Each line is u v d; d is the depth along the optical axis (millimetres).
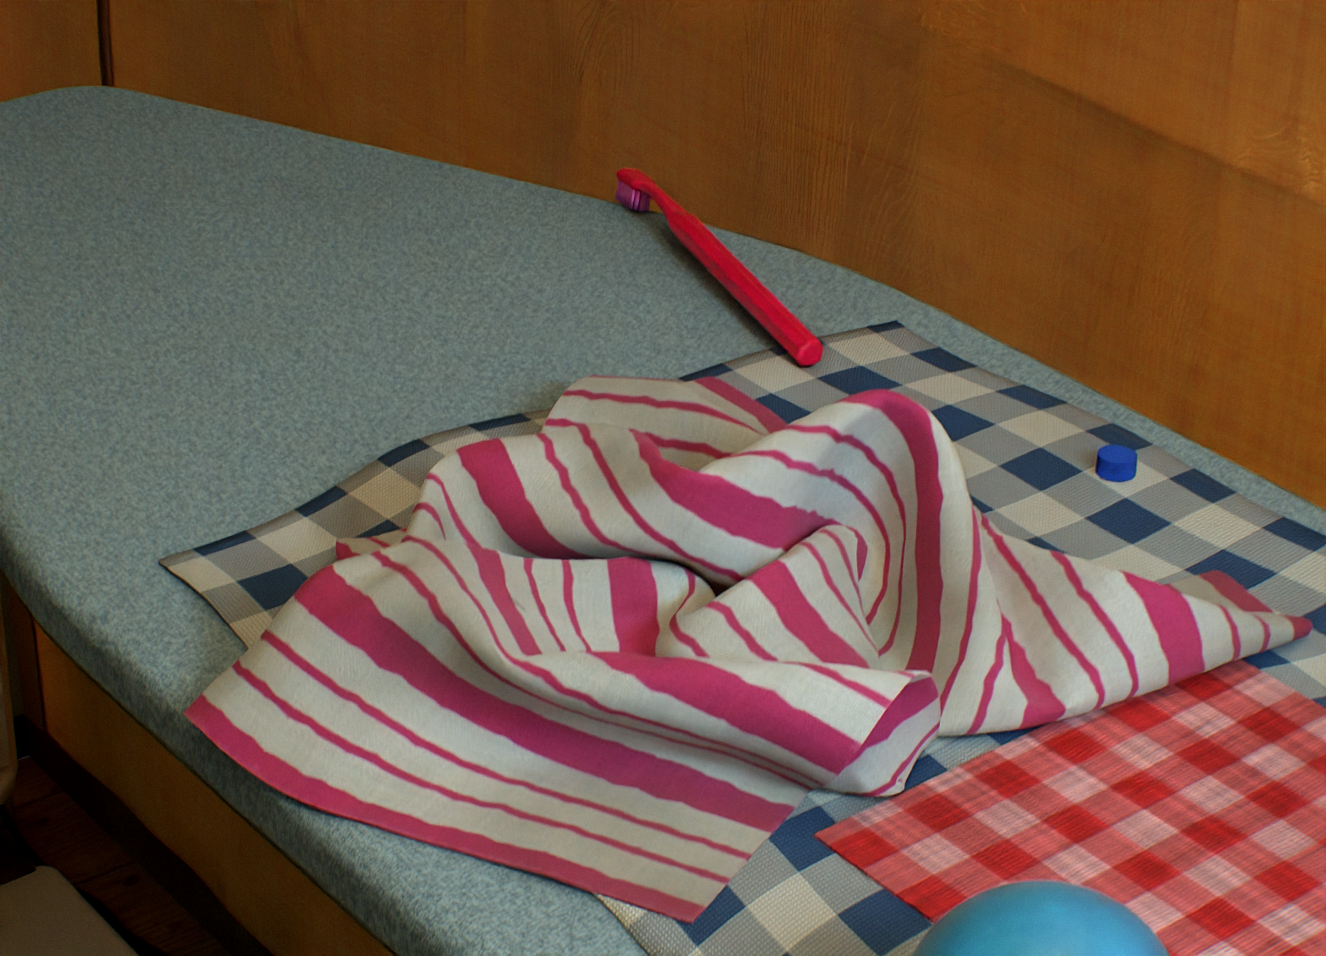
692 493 852
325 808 802
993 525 918
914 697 805
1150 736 840
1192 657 856
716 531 857
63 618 905
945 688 837
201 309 1085
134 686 873
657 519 858
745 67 1328
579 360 1053
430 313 1086
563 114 1471
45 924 2028
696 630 840
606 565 866
